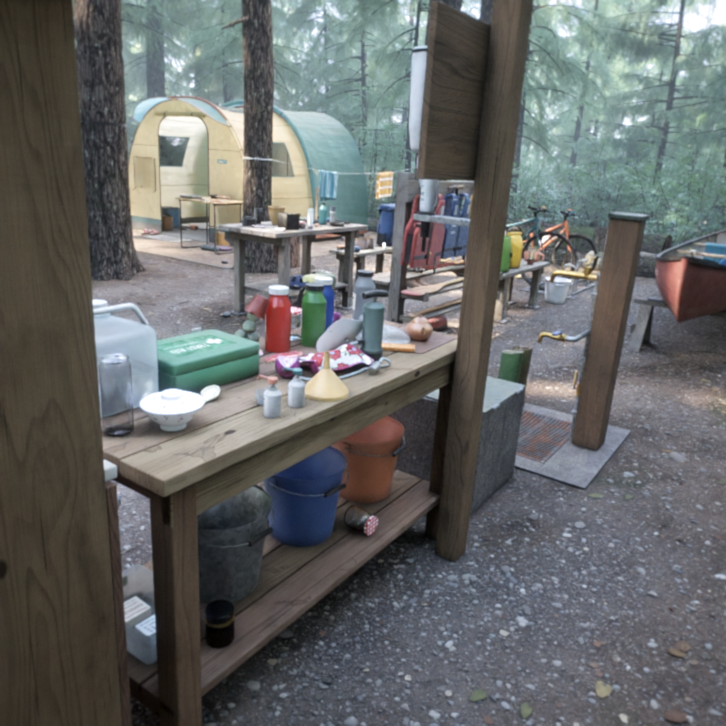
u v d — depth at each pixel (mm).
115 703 1262
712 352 5516
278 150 9998
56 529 1066
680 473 3243
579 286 8242
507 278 6027
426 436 2768
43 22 875
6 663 1044
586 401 3375
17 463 984
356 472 2327
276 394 1545
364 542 2141
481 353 2166
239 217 9561
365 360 1986
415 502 2410
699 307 4353
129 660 1594
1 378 935
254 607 1806
